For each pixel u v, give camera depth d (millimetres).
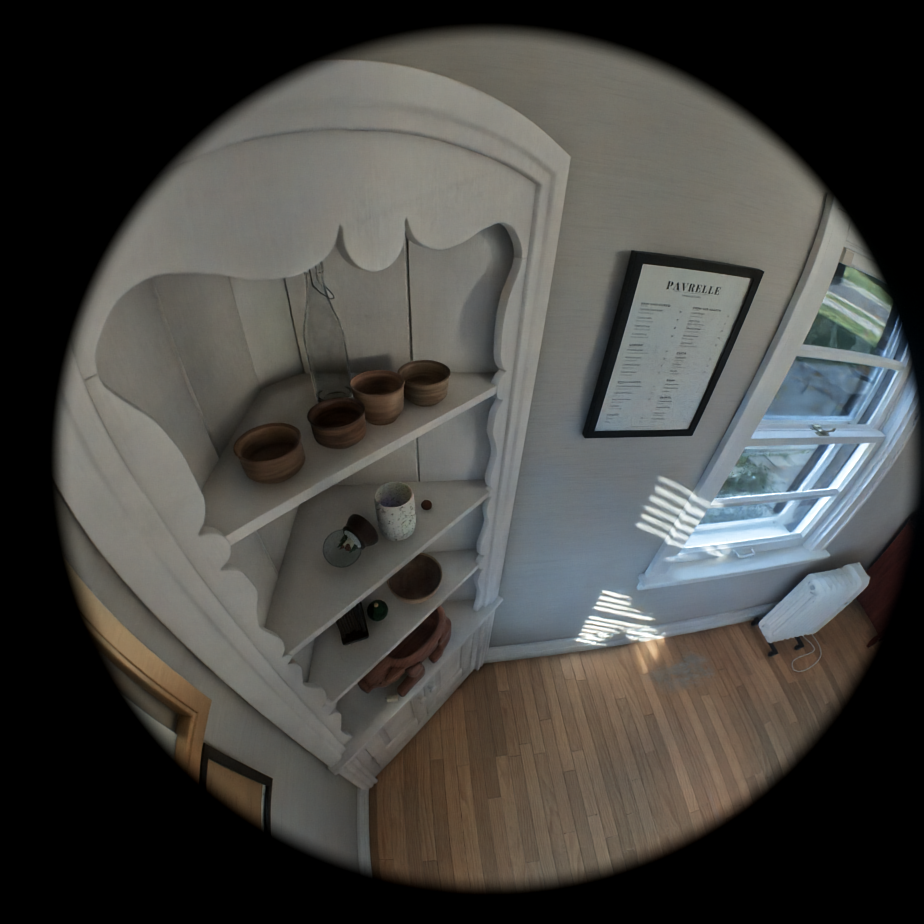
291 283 657
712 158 613
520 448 974
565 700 1741
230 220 298
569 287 751
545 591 1518
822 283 783
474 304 734
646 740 1606
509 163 505
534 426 967
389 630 1009
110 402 285
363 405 590
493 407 836
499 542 1197
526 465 1052
